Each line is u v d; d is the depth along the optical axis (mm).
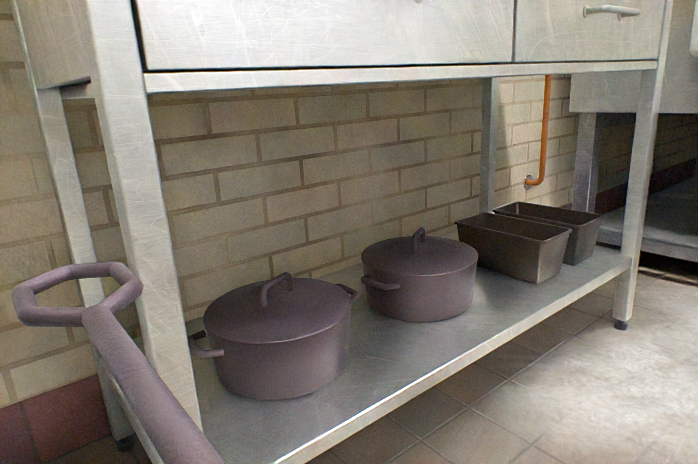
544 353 1245
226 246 1112
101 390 954
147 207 461
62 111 793
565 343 1287
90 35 407
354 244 1359
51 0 519
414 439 969
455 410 1048
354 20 570
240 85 499
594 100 1635
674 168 2814
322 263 1300
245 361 734
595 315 1427
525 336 1332
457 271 948
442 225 1586
